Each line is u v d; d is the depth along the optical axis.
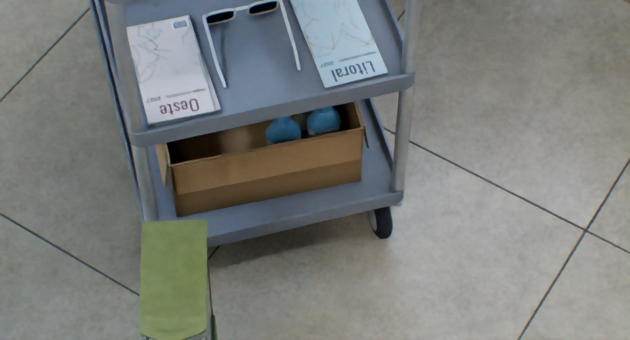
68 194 2.842
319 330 2.664
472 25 3.102
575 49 3.062
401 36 2.395
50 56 3.049
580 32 3.090
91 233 2.788
